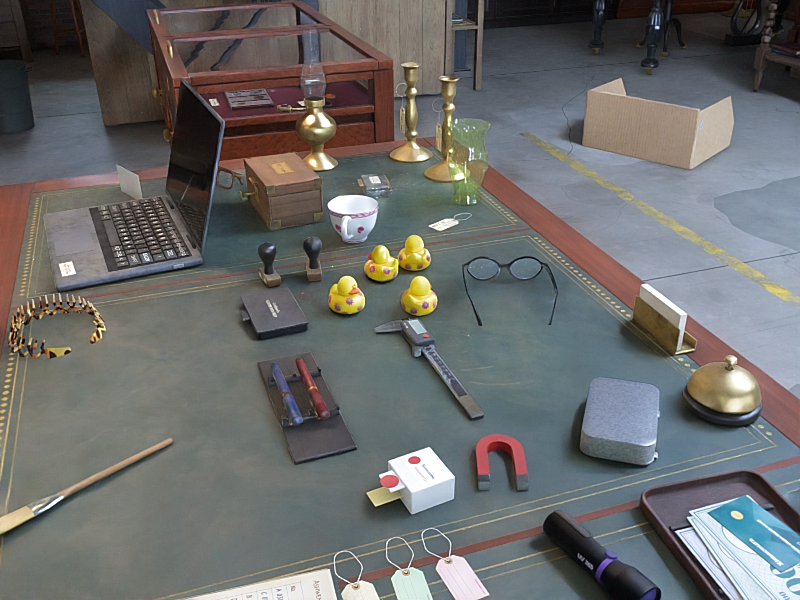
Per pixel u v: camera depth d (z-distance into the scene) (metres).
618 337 1.093
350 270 1.280
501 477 0.847
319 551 0.758
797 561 0.728
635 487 0.831
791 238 3.207
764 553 0.735
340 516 0.798
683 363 1.035
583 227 3.324
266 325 1.099
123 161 4.120
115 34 4.514
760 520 0.773
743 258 3.052
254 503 0.816
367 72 2.058
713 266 2.995
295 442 0.891
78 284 1.222
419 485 0.793
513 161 4.064
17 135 4.535
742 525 0.767
